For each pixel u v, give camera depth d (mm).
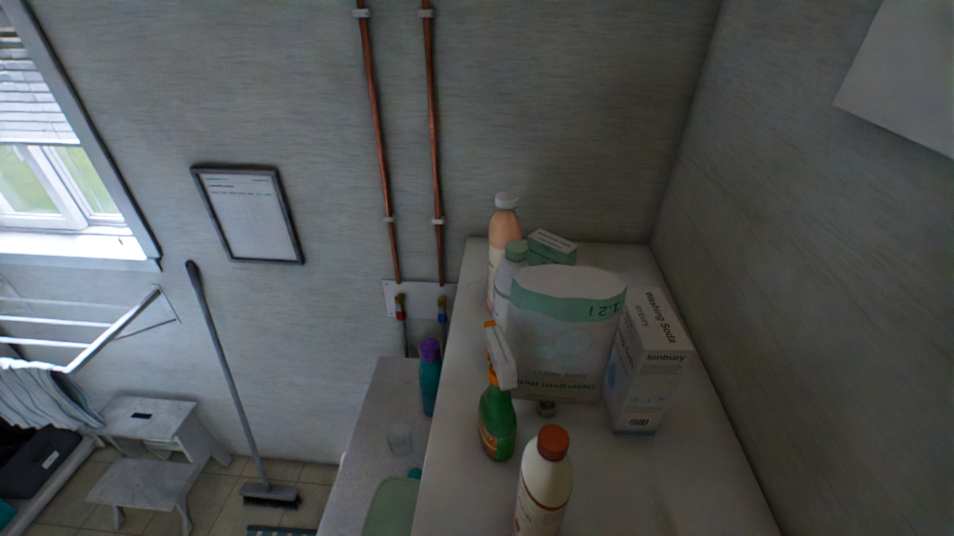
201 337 1594
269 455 2119
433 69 938
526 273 567
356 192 1148
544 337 581
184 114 1057
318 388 1724
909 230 411
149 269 1384
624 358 641
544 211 1129
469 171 1079
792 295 575
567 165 1045
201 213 1240
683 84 909
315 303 1424
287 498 1880
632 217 1116
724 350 742
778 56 631
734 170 740
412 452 1133
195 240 1305
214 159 1126
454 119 1002
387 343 1514
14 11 927
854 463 460
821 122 537
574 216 1130
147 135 1101
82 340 1679
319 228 1233
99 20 938
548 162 1045
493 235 816
